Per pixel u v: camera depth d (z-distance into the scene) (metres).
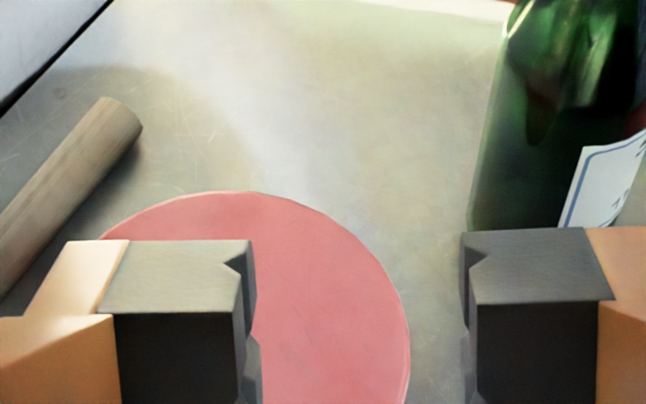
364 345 0.468
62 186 0.582
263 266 0.485
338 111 0.634
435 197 0.609
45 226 0.575
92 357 0.087
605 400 0.088
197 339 0.089
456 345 0.568
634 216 0.605
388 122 0.631
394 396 0.458
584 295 0.088
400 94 0.640
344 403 0.456
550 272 0.092
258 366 0.106
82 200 0.591
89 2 0.661
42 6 0.625
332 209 0.604
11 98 0.640
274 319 0.473
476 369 0.090
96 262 0.097
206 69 0.646
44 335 0.084
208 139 0.624
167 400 0.091
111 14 0.664
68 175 0.584
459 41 0.659
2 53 0.614
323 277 0.483
